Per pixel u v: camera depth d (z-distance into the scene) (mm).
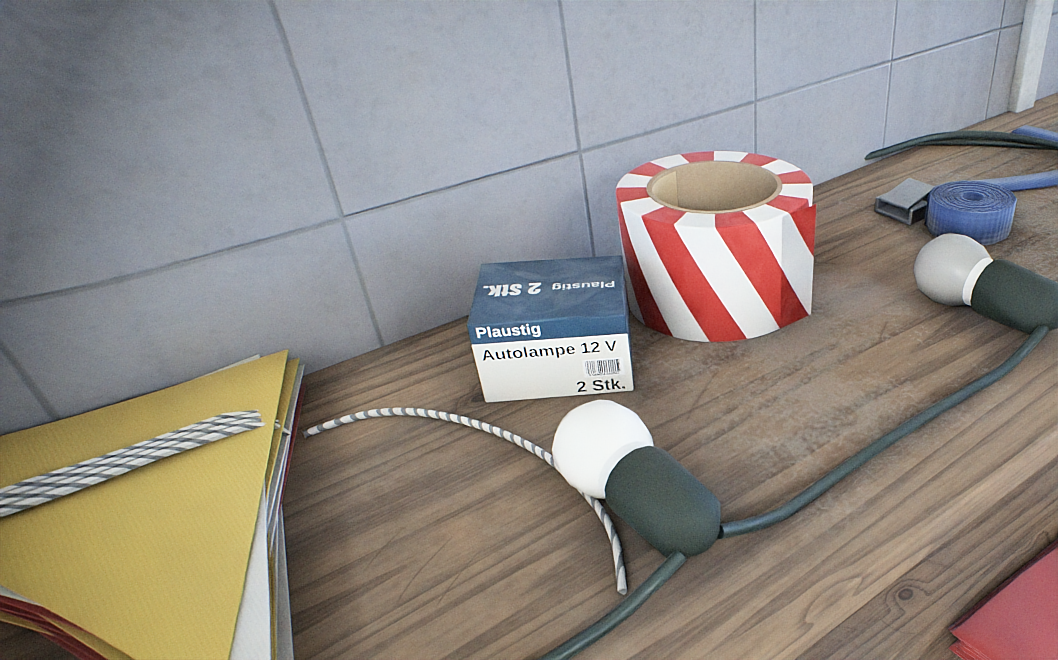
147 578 333
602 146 555
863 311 539
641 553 373
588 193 564
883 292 559
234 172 422
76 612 321
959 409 455
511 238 540
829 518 389
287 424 426
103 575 335
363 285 490
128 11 374
